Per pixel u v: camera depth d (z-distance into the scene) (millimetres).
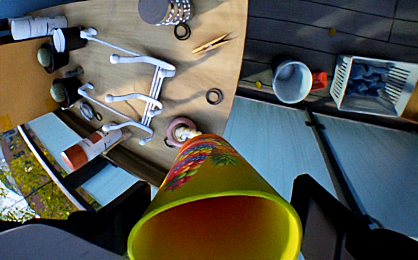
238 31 241
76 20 516
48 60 544
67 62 600
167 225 77
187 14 256
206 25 275
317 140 422
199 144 118
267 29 804
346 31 445
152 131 394
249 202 72
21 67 537
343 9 434
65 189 364
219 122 293
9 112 509
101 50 466
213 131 305
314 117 552
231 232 61
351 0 384
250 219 59
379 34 289
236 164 65
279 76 795
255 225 51
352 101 411
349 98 441
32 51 566
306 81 547
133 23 375
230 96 271
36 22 463
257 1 805
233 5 237
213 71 284
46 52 535
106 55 457
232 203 89
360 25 370
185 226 80
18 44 515
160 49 346
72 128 590
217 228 72
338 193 173
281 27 742
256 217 56
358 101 385
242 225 60
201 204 107
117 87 458
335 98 479
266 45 827
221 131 293
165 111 373
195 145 119
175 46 323
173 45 325
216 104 289
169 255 53
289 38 721
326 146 348
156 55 356
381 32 279
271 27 785
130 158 460
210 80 291
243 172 55
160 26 334
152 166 427
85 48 515
